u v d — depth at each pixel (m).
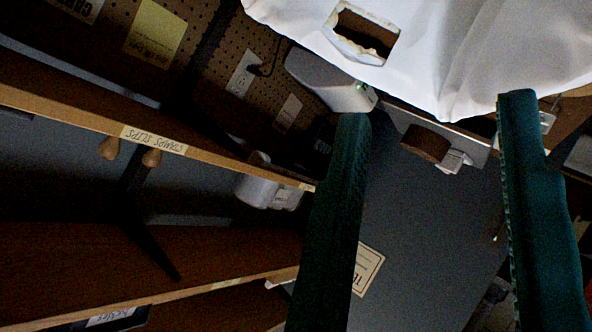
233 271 0.801
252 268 0.874
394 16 0.357
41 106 0.305
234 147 0.639
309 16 0.361
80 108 0.334
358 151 0.137
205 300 1.124
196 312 1.039
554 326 0.079
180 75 0.704
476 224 1.373
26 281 0.454
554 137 0.814
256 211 1.314
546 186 0.097
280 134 1.111
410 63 0.355
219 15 0.694
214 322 1.038
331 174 0.133
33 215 0.644
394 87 0.368
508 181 0.103
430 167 1.455
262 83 0.920
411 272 1.427
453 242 1.391
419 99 0.364
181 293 0.628
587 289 1.743
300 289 0.112
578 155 3.263
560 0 0.215
